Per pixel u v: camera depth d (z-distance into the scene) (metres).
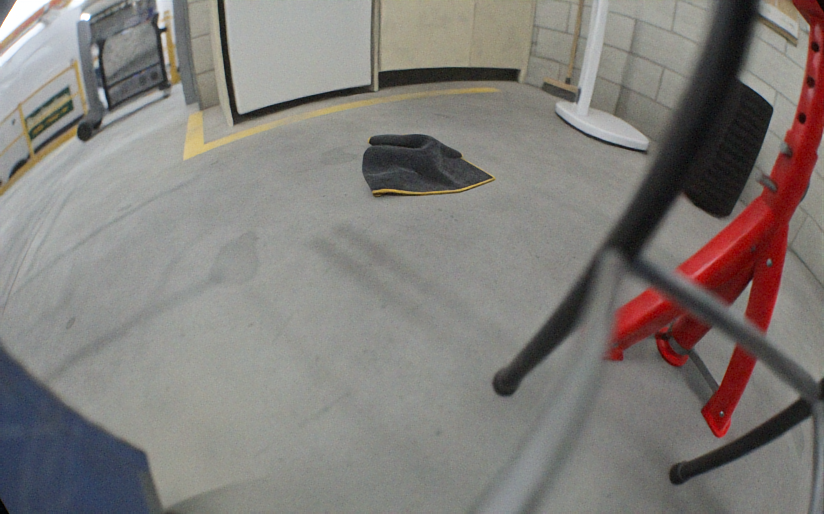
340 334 0.357
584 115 1.020
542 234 0.514
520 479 0.067
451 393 0.310
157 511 0.105
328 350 0.340
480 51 1.326
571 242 0.504
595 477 0.231
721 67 0.053
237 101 0.859
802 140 0.094
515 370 0.269
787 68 0.331
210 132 0.896
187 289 0.386
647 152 0.984
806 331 0.316
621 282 0.122
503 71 1.586
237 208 0.538
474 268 0.446
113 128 1.384
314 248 0.462
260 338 0.342
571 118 1.000
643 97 1.106
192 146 0.809
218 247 0.455
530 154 0.769
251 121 0.942
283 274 0.421
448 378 0.323
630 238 0.126
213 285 0.396
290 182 0.607
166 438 0.227
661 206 0.106
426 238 0.490
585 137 0.962
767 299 0.175
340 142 0.761
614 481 0.223
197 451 0.228
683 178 0.092
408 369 0.329
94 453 0.081
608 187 0.680
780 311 0.378
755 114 0.391
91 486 0.061
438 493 0.232
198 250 0.448
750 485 0.148
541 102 1.286
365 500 0.224
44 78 1.081
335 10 0.836
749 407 0.240
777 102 0.473
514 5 1.216
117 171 0.737
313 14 0.804
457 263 0.452
